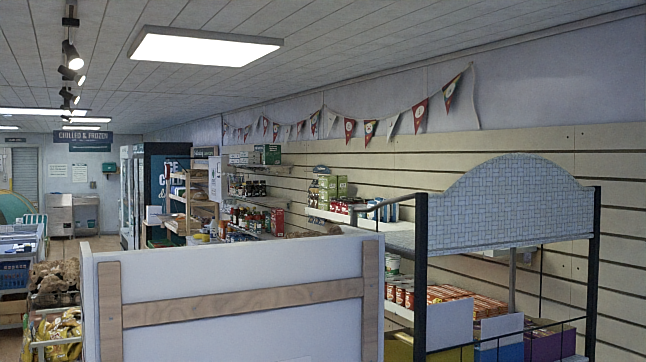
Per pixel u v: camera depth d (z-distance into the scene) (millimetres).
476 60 2435
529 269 2167
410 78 2899
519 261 2136
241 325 1067
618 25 1795
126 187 10437
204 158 6261
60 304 3400
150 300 983
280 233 4304
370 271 1189
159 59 2579
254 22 2005
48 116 6659
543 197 1383
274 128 4662
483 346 1352
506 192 1319
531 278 2142
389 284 2671
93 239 11164
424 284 1204
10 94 4253
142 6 1776
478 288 2422
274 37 2263
